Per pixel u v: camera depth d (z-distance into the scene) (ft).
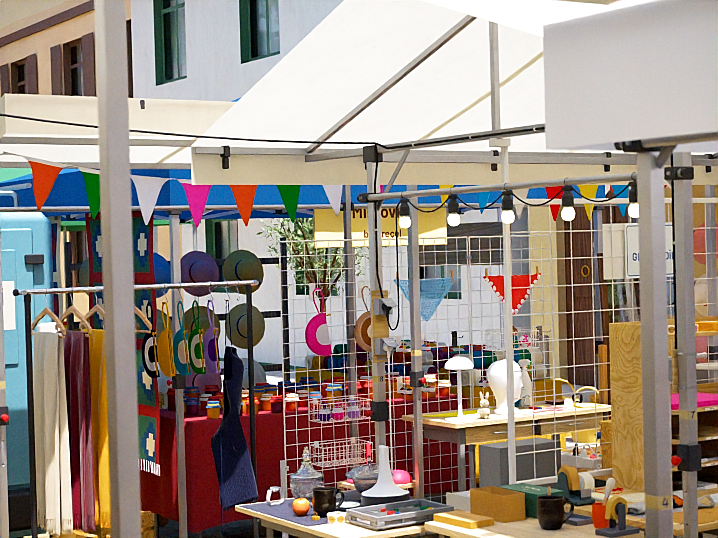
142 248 25.657
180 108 20.395
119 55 7.734
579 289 45.516
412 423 25.280
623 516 14.581
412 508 16.653
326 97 18.854
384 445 19.102
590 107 9.126
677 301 14.348
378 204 18.966
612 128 8.962
